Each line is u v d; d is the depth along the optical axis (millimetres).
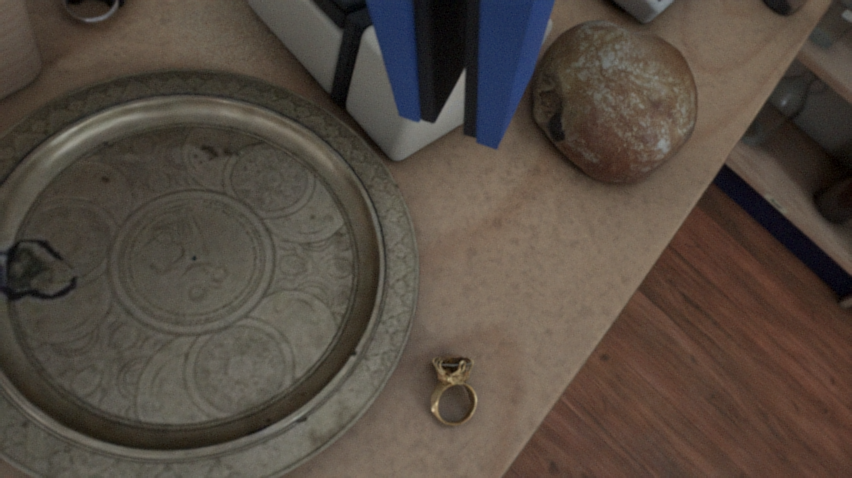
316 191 283
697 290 1490
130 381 221
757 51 455
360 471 231
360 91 283
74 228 242
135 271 241
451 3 61
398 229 275
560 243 310
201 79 284
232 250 257
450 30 65
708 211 1636
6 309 220
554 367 276
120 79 271
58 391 212
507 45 54
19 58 248
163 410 220
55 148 250
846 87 1285
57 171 251
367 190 281
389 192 283
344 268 268
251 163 280
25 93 266
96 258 239
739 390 1382
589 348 286
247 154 282
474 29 56
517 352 274
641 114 302
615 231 325
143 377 223
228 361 235
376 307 254
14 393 200
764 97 428
